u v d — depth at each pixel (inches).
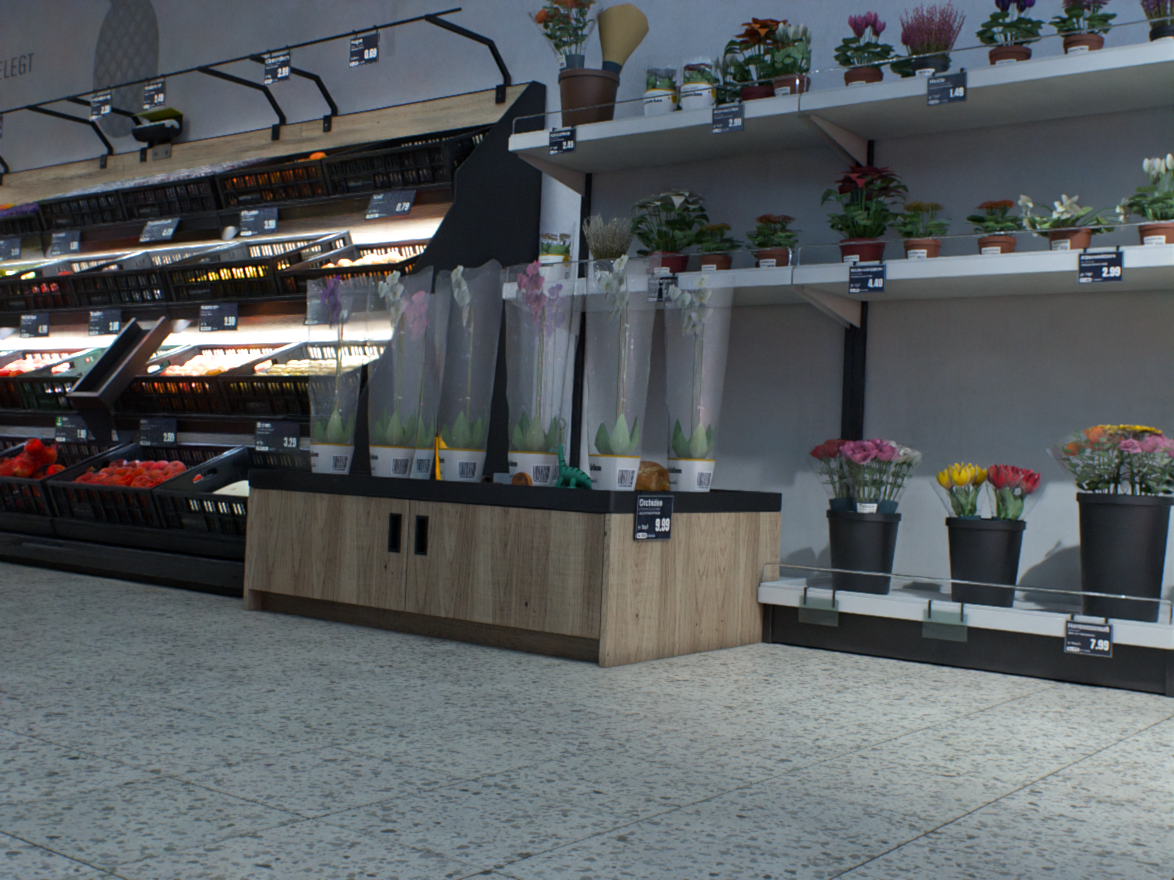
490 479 155.51
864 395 157.31
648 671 119.76
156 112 241.19
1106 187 141.53
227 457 178.68
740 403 167.38
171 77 245.01
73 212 230.76
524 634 128.78
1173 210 125.10
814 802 75.35
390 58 210.74
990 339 148.45
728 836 67.72
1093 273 126.08
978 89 134.50
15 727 85.72
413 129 204.30
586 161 174.78
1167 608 135.26
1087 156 142.84
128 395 191.62
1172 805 78.29
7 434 224.28
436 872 59.87
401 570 136.19
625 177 179.40
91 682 102.63
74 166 259.43
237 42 233.87
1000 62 135.87
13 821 64.93
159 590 167.36
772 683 116.10
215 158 233.17
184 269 196.23
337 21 218.50
